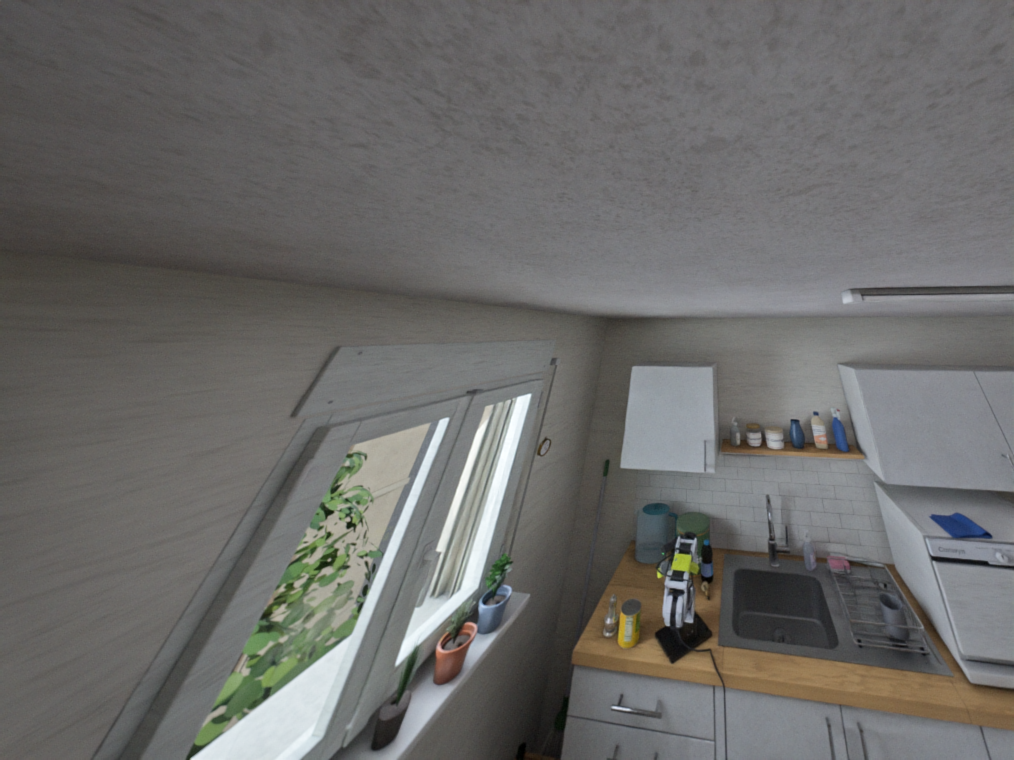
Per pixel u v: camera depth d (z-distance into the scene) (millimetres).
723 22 109
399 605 781
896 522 1333
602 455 1814
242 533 582
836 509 1546
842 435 1622
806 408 1813
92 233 341
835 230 329
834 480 1609
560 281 654
